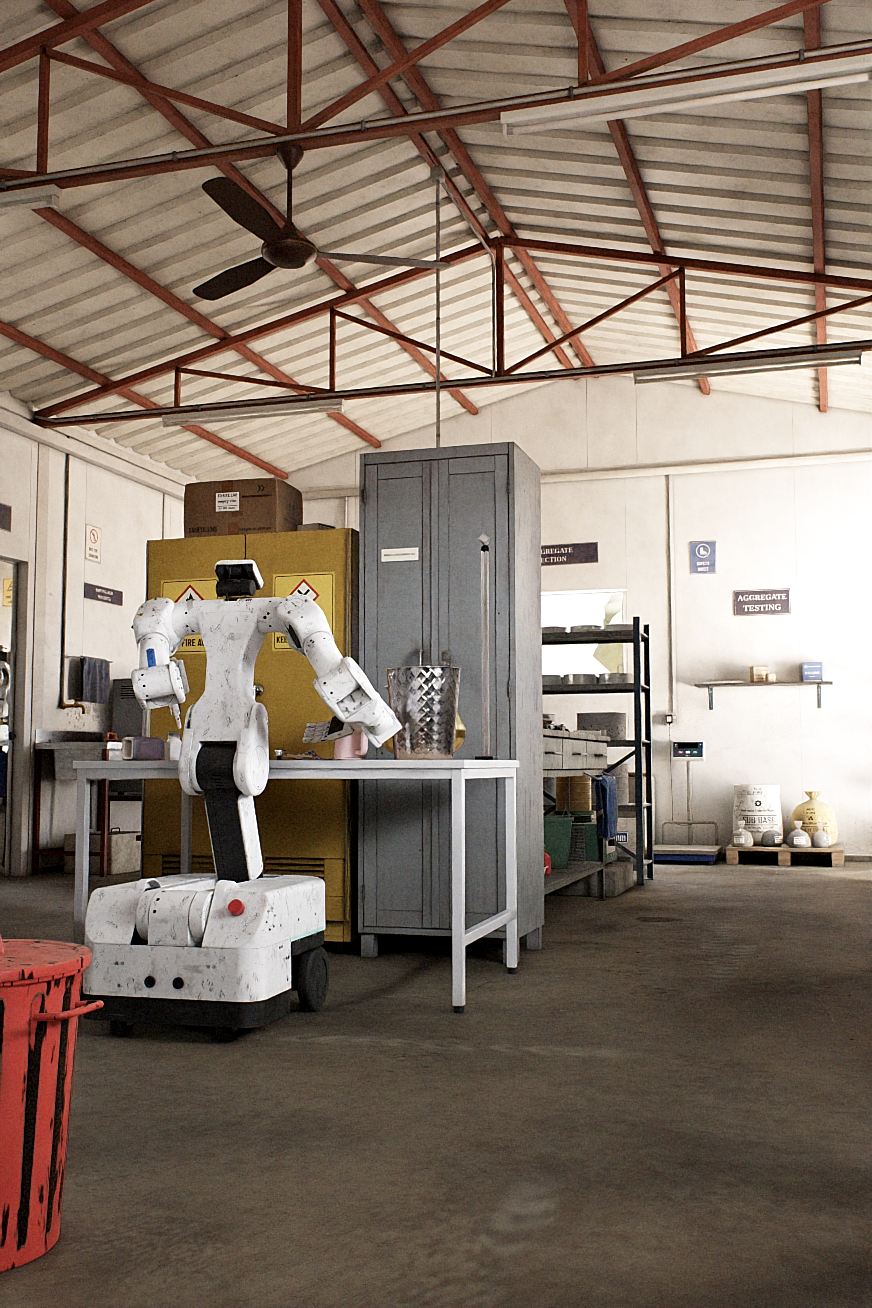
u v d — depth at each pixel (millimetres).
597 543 10102
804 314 7775
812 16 4549
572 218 7117
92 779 8237
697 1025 3444
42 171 4914
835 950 4830
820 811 9128
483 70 5688
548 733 5299
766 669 9521
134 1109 2611
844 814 9385
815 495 9635
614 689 8033
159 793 4988
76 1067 2976
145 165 4764
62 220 6305
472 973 4314
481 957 4674
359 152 6453
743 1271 1769
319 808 4781
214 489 5117
